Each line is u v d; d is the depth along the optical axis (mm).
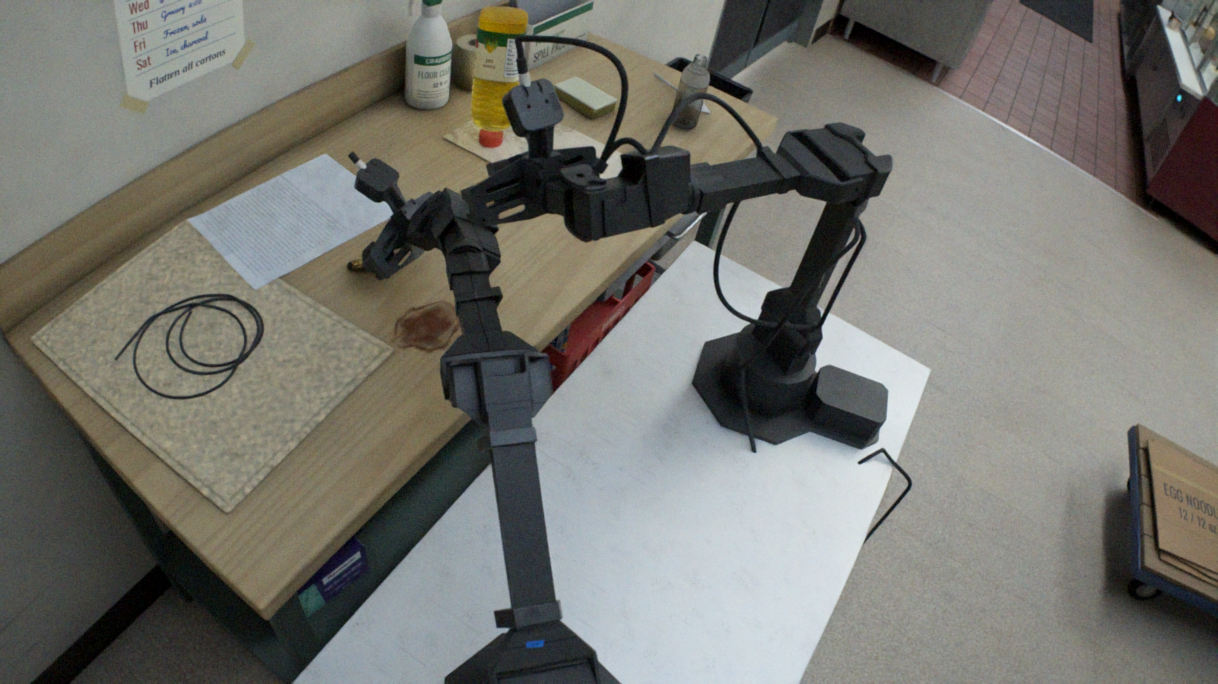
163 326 968
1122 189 3968
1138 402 2684
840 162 823
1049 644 1900
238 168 1186
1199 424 2683
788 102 3640
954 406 2457
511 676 688
